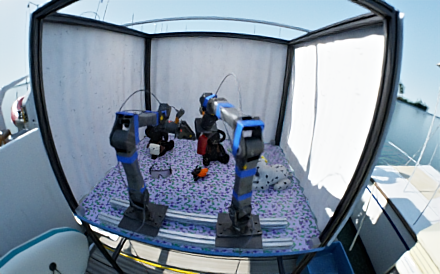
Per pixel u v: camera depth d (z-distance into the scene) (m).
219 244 0.596
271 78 1.434
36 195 0.716
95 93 0.819
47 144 0.454
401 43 0.290
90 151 0.813
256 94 1.487
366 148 0.442
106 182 0.892
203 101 0.777
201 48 1.356
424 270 0.228
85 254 0.689
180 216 0.719
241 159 0.542
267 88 1.466
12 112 2.107
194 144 1.503
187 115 1.570
